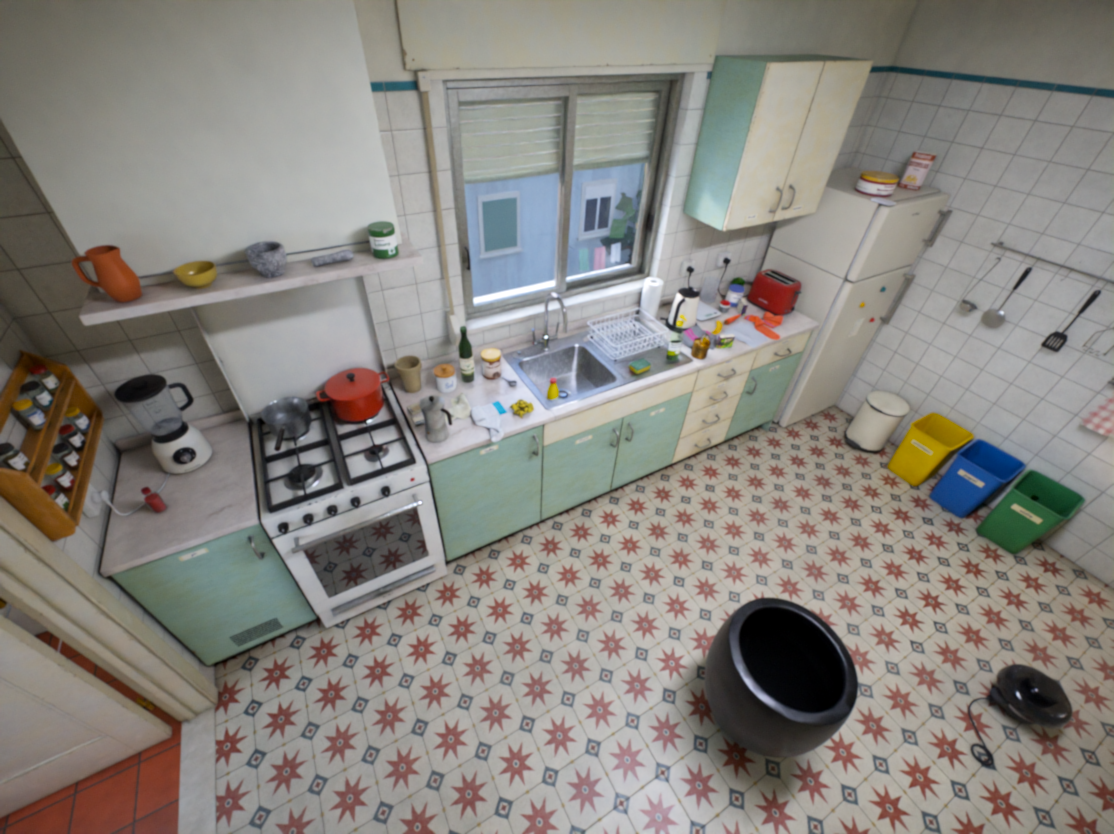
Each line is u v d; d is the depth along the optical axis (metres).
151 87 1.141
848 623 2.352
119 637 1.554
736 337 2.678
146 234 1.262
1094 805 1.831
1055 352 2.468
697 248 2.829
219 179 1.281
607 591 2.446
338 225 1.469
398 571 2.211
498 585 2.455
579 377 2.635
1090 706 2.096
